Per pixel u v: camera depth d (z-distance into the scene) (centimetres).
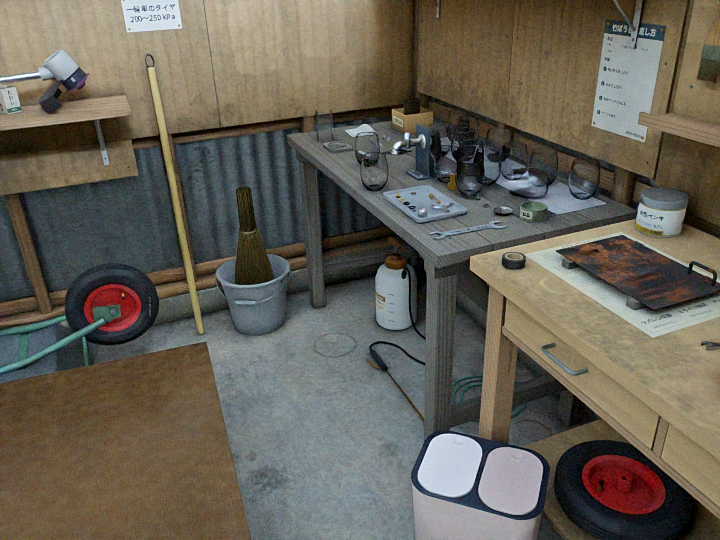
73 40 224.2
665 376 106.4
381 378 242.4
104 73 232.4
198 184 272.8
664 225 154.0
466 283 262.5
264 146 276.9
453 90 255.5
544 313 126.7
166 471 141.9
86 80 231.1
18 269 258.9
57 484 139.5
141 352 263.7
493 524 140.7
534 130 212.6
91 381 173.1
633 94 170.0
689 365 108.9
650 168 170.0
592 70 182.3
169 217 273.2
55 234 257.7
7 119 207.1
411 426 217.6
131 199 263.3
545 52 199.4
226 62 247.6
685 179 160.2
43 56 222.6
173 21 234.1
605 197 186.8
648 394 104.2
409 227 171.6
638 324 121.0
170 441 150.7
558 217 174.4
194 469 142.2
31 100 226.8
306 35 255.4
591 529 152.0
